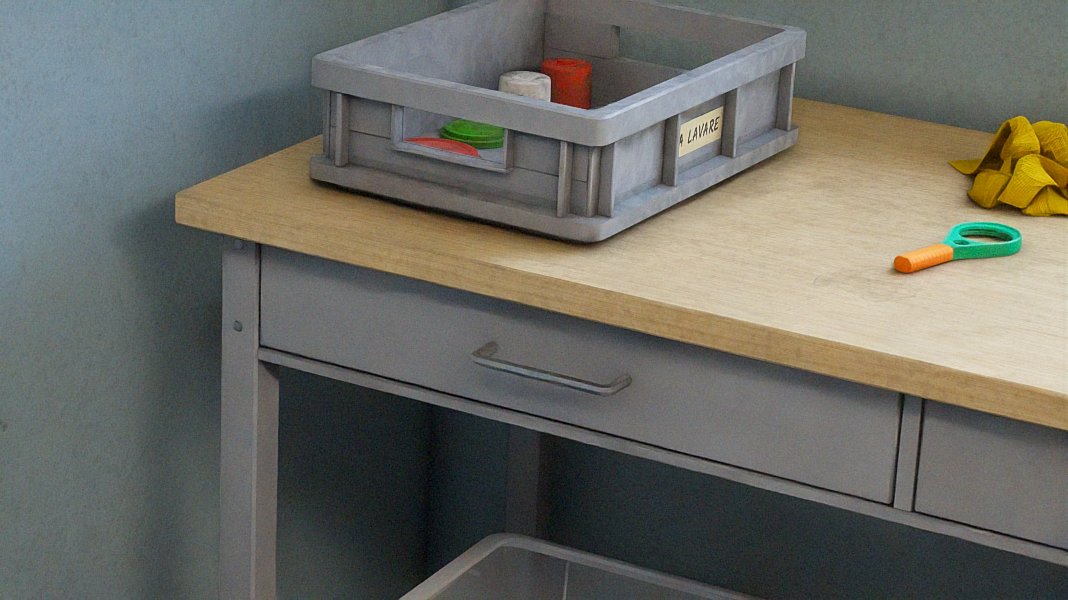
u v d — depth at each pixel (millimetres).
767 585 3027
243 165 2730
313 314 2422
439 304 2353
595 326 2282
